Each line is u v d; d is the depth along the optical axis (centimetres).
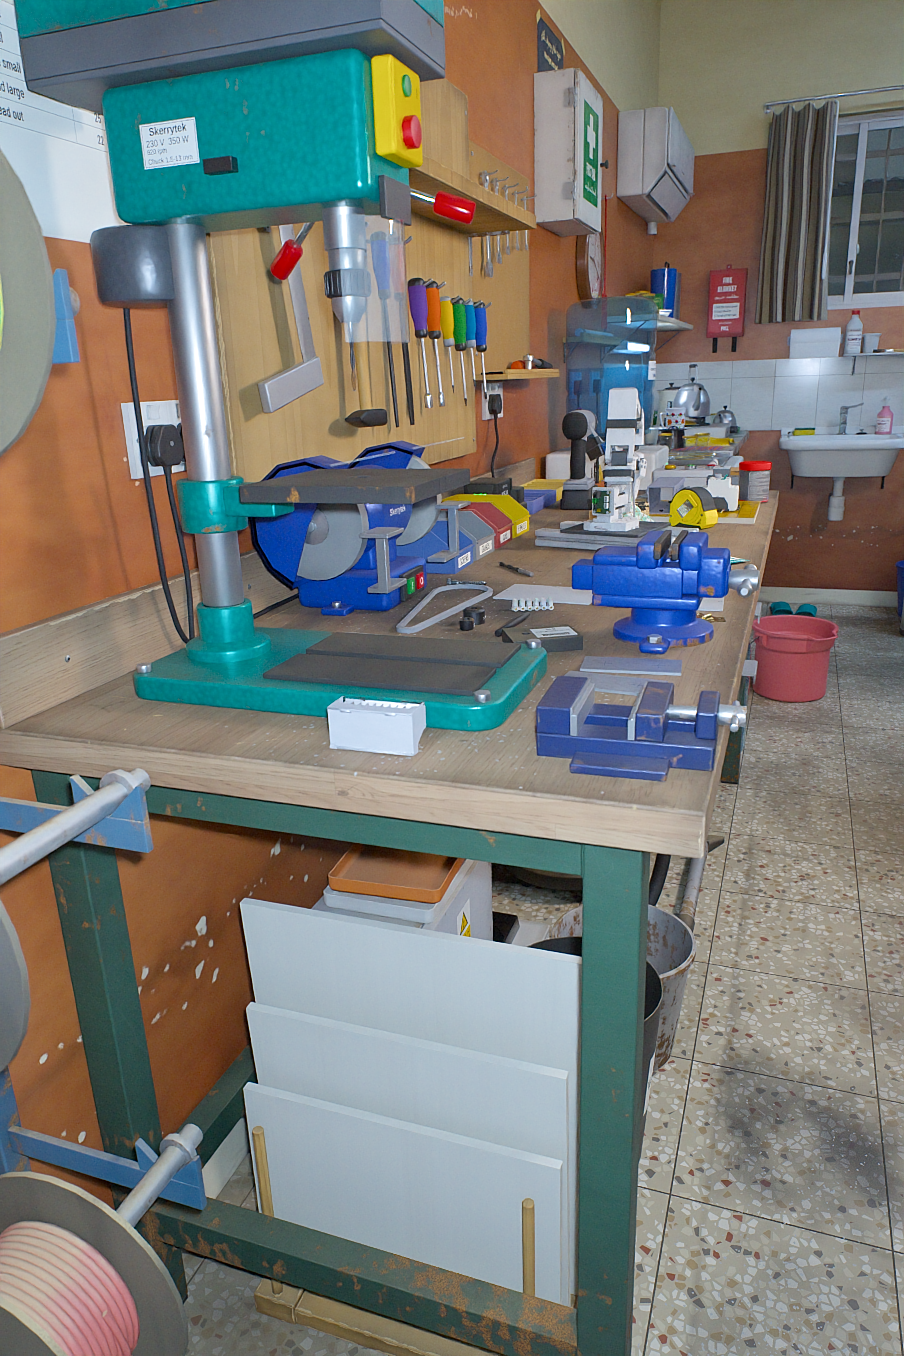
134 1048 109.7
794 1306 120.9
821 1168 141.5
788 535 471.0
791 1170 141.4
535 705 94.4
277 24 77.2
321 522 124.7
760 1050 166.4
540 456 285.2
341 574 135.0
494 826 76.9
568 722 79.9
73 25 83.2
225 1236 111.3
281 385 128.6
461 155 195.5
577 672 103.4
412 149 84.3
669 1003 156.5
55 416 99.0
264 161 83.1
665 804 71.8
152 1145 114.5
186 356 95.3
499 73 222.9
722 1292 123.1
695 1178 140.6
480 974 105.9
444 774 78.7
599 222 280.8
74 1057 109.5
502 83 225.5
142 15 80.8
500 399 233.1
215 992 137.0
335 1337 119.1
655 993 140.3
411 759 82.1
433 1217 110.8
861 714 324.0
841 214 673.7
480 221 187.4
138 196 88.2
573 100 245.2
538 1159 103.2
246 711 95.7
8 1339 65.3
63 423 100.1
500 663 97.2
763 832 244.3
